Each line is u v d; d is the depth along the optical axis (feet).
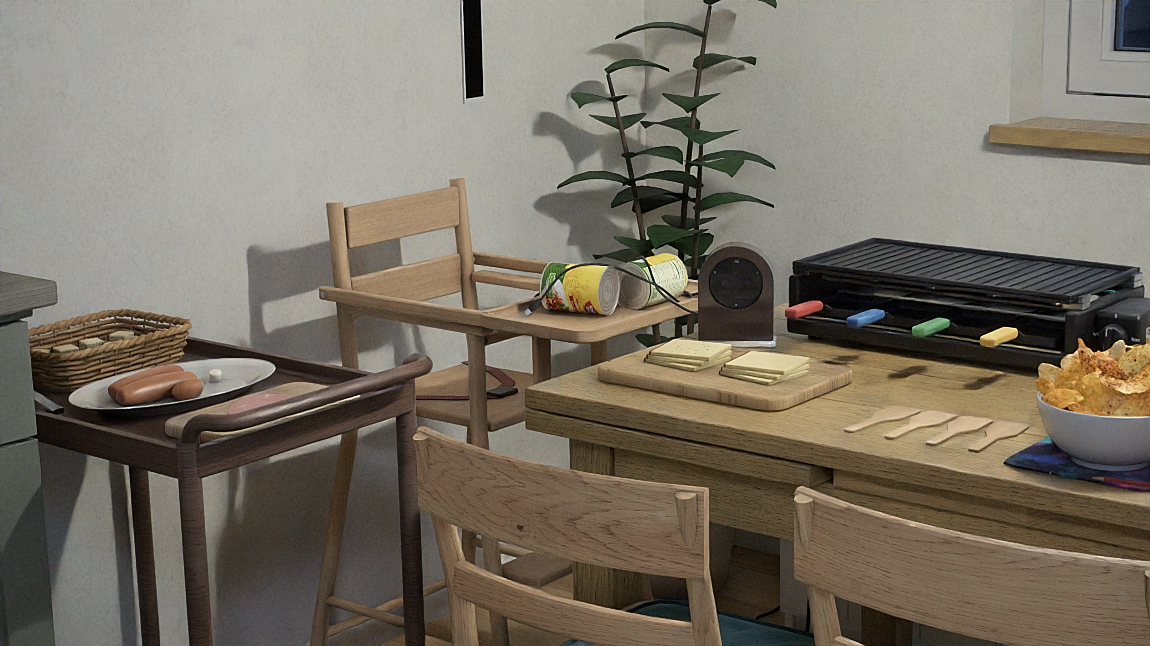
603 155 13.194
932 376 8.481
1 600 8.055
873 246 9.530
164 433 8.288
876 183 12.438
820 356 8.868
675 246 12.378
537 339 10.232
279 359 9.316
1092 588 5.724
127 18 9.926
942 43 11.955
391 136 11.552
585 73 12.927
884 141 12.343
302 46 10.899
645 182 13.611
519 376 10.927
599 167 13.176
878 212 12.469
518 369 12.769
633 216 13.551
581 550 6.677
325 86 11.077
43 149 9.626
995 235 11.972
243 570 11.055
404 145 11.650
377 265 11.598
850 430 7.624
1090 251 11.593
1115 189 11.419
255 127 10.701
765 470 7.679
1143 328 8.322
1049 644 5.827
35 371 8.992
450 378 10.912
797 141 12.758
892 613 6.151
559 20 12.644
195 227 10.455
